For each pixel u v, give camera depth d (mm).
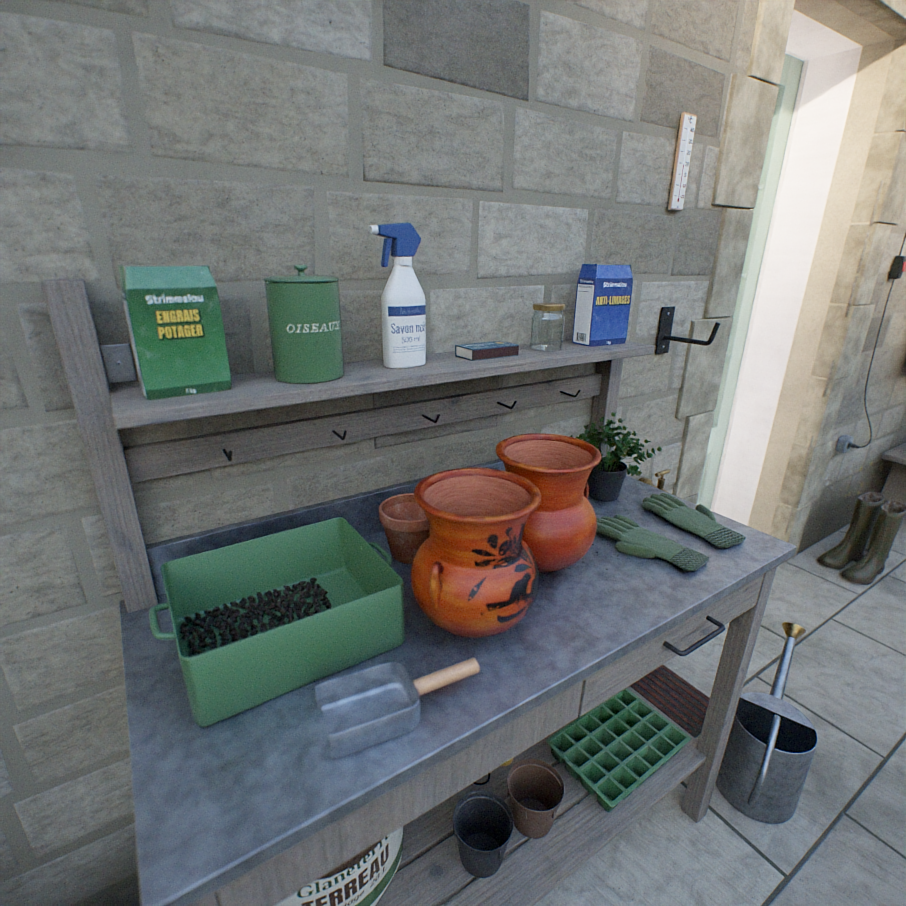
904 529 3030
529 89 1075
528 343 1282
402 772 631
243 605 906
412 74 939
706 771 1374
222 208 841
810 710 1806
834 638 2150
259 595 934
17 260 726
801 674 1962
